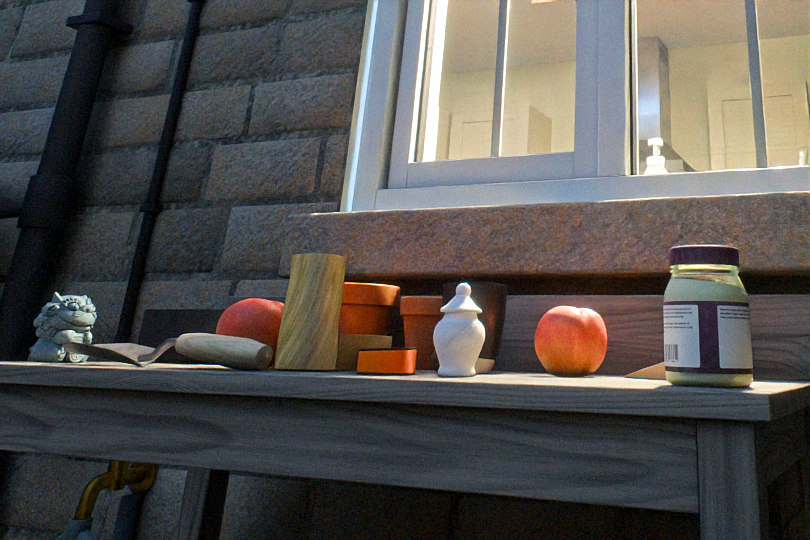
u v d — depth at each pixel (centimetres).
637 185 129.0
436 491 119.3
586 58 143.4
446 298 100.2
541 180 137.6
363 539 120.0
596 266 116.3
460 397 69.5
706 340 70.4
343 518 122.3
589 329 91.8
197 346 86.2
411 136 150.7
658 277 119.4
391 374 80.3
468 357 80.3
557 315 92.3
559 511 111.9
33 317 155.0
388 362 80.6
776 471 72.6
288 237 137.6
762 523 59.8
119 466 132.7
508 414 68.9
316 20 163.1
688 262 74.1
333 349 89.3
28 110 185.1
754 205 111.6
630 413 64.1
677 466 62.7
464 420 70.1
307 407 75.9
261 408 77.6
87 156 172.5
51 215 160.1
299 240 136.5
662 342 107.2
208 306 146.1
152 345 113.0
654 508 62.2
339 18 161.0
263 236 147.3
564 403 66.2
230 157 157.5
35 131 180.9
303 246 135.8
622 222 117.4
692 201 114.9
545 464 66.3
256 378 77.4
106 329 152.6
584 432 66.1
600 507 110.5
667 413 63.1
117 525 132.4
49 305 100.1
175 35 176.9
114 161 168.4
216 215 153.2
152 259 154.8
